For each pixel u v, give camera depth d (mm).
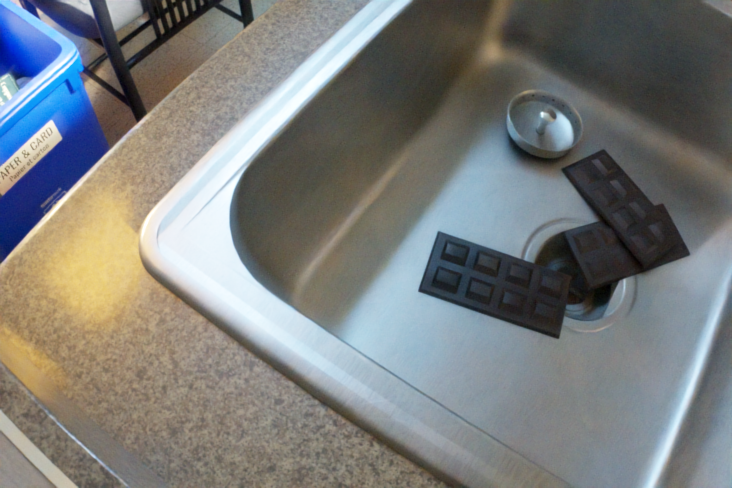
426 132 573
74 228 317
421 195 545
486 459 271
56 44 922
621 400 468
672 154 590
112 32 1037
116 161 340
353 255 511
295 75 370
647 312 508
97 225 319
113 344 289
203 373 286
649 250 520
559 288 504
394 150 543
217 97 367
